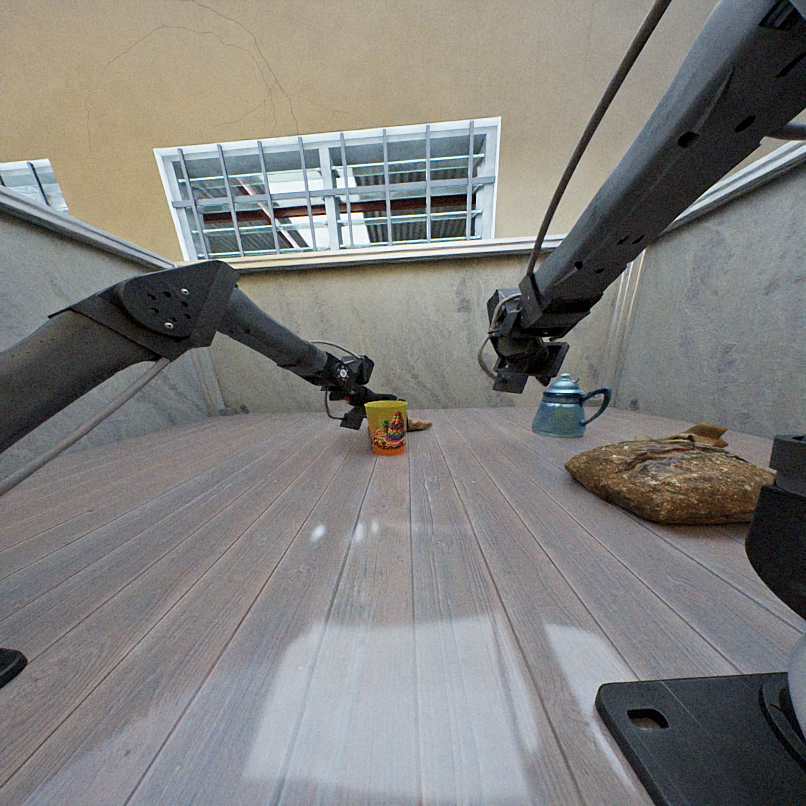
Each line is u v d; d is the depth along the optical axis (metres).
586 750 0.111
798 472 0.097
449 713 0.124
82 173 0.934
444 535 0.252
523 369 0.404
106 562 0.233
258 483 0.383
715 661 0.141
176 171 0.955
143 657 0.154
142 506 0.329
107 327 0.197
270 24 0.787
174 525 0.286
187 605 0.187
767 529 0.109
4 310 0.477
